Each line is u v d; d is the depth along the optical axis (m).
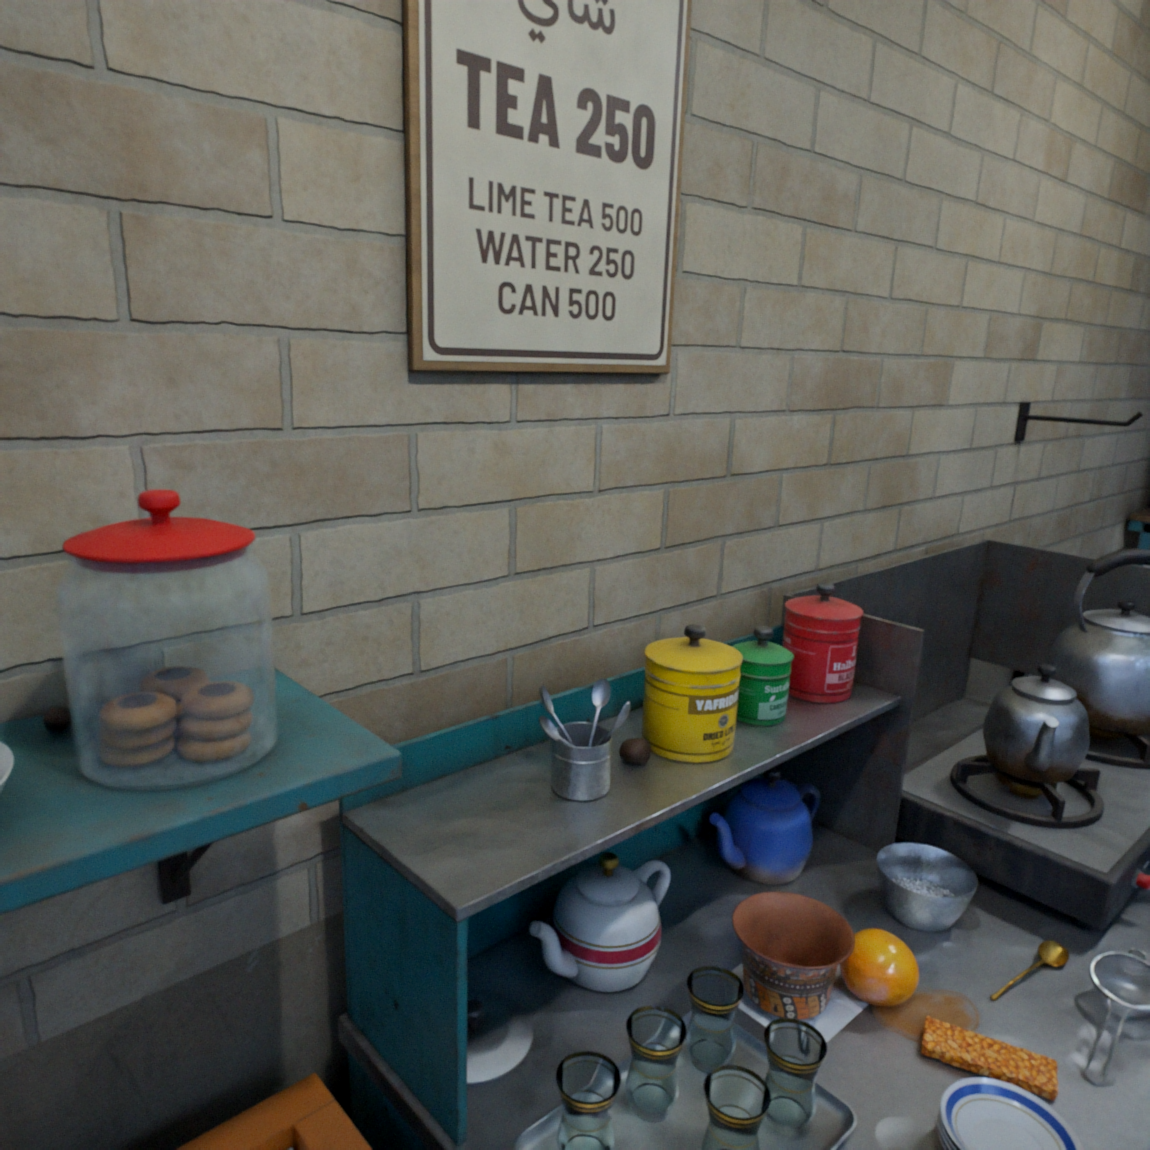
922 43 1.267
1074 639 1.355
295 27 0.684
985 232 1.521
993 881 1.143
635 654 1.128
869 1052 0.854
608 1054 0.841
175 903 0.774
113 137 0.618
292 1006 0.884
